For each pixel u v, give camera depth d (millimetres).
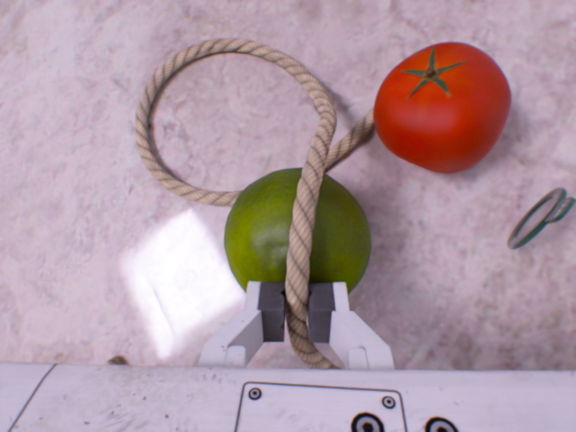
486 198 217
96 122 270
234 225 173
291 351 224
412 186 225
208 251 241
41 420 97
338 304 143
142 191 255
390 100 188
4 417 98
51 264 260
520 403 100
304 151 240
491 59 179
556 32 223
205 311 236
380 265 222
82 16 286
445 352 209
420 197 224
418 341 213
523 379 107
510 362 203
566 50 221
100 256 254
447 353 209
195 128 255
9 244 268
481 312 209
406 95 183
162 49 269
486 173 219
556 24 224
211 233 243
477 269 213
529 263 208
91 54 279
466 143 174
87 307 250
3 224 271
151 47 271
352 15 247
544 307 204
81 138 270
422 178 225
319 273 161
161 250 247
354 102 239
